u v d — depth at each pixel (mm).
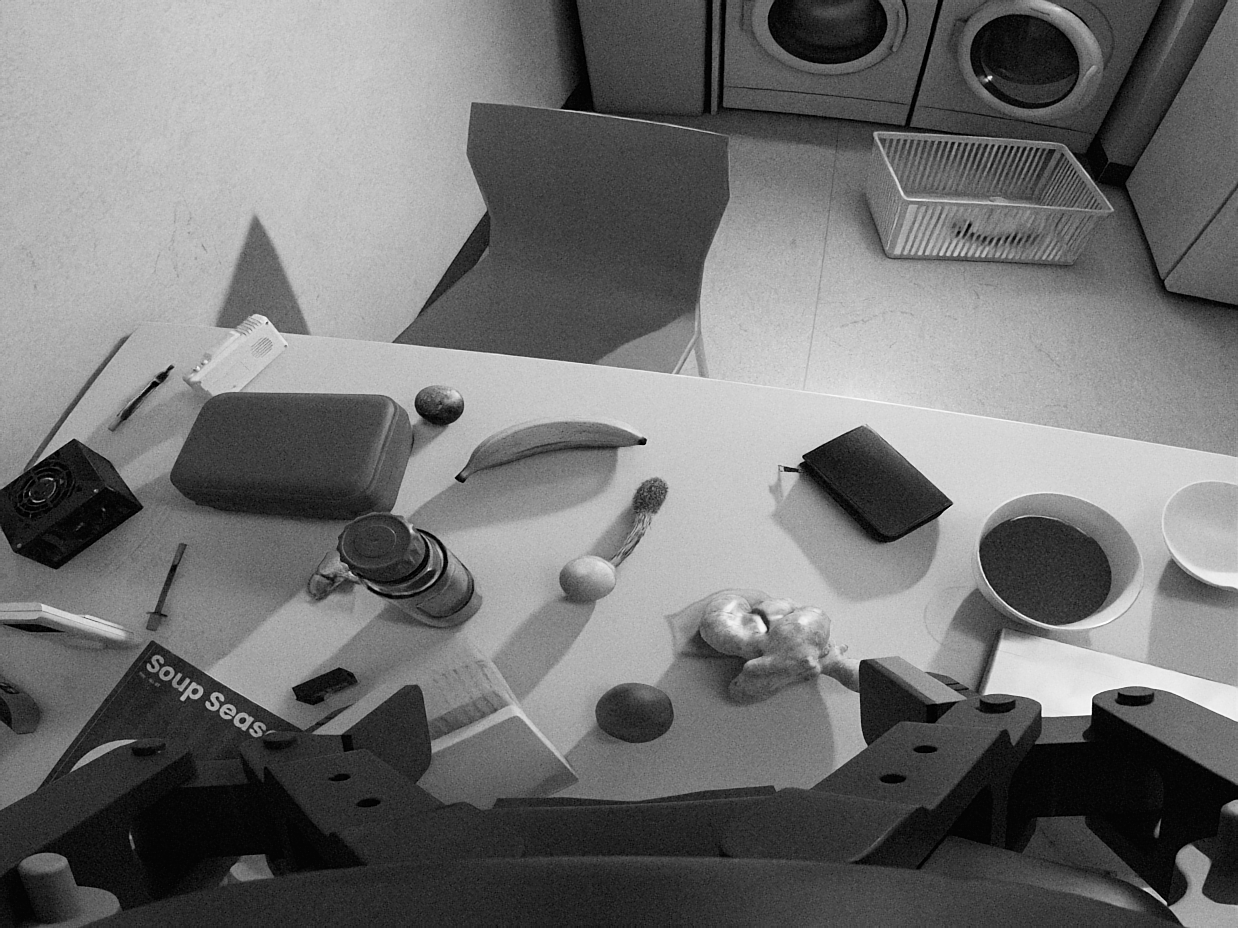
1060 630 506
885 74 1990
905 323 1683
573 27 2068
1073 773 83
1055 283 1742
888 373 1601
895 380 1589
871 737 129
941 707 100
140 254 838
